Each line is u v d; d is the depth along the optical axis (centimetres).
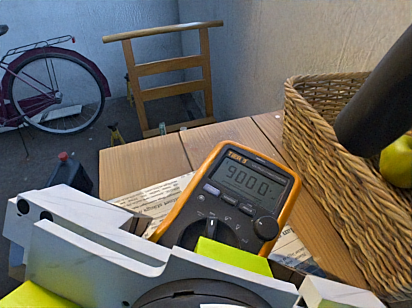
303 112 26.1
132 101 206.2
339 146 20.4
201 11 131.3
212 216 16.7
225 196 17.6
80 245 7.1
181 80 233.1
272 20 69.2
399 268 15.3
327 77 30.9
